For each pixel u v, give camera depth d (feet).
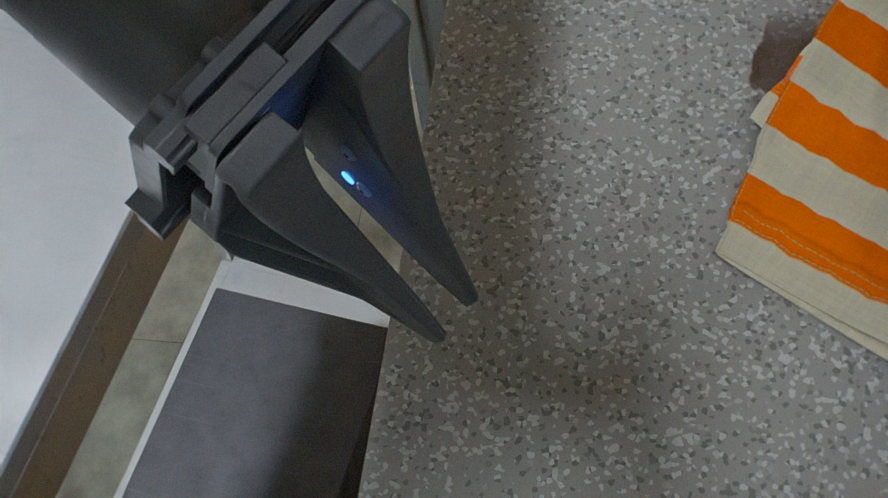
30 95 1.883
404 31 1.045
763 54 1.798
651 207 1.684
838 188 1.650
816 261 1.608
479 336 1.609
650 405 1.537
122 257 1.752
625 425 1.526
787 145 1.685
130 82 1.091
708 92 1.774
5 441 1.585
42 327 1.668
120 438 4.875
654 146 1.735
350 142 1.184
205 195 1.145
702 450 1.500
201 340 4.123
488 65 1.839
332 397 3.969
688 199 1.685
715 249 1.633
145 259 1.835
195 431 3.954
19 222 1.762
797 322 1.575
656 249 1.650
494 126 1.780
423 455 1.532
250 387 4.016
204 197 1.145
